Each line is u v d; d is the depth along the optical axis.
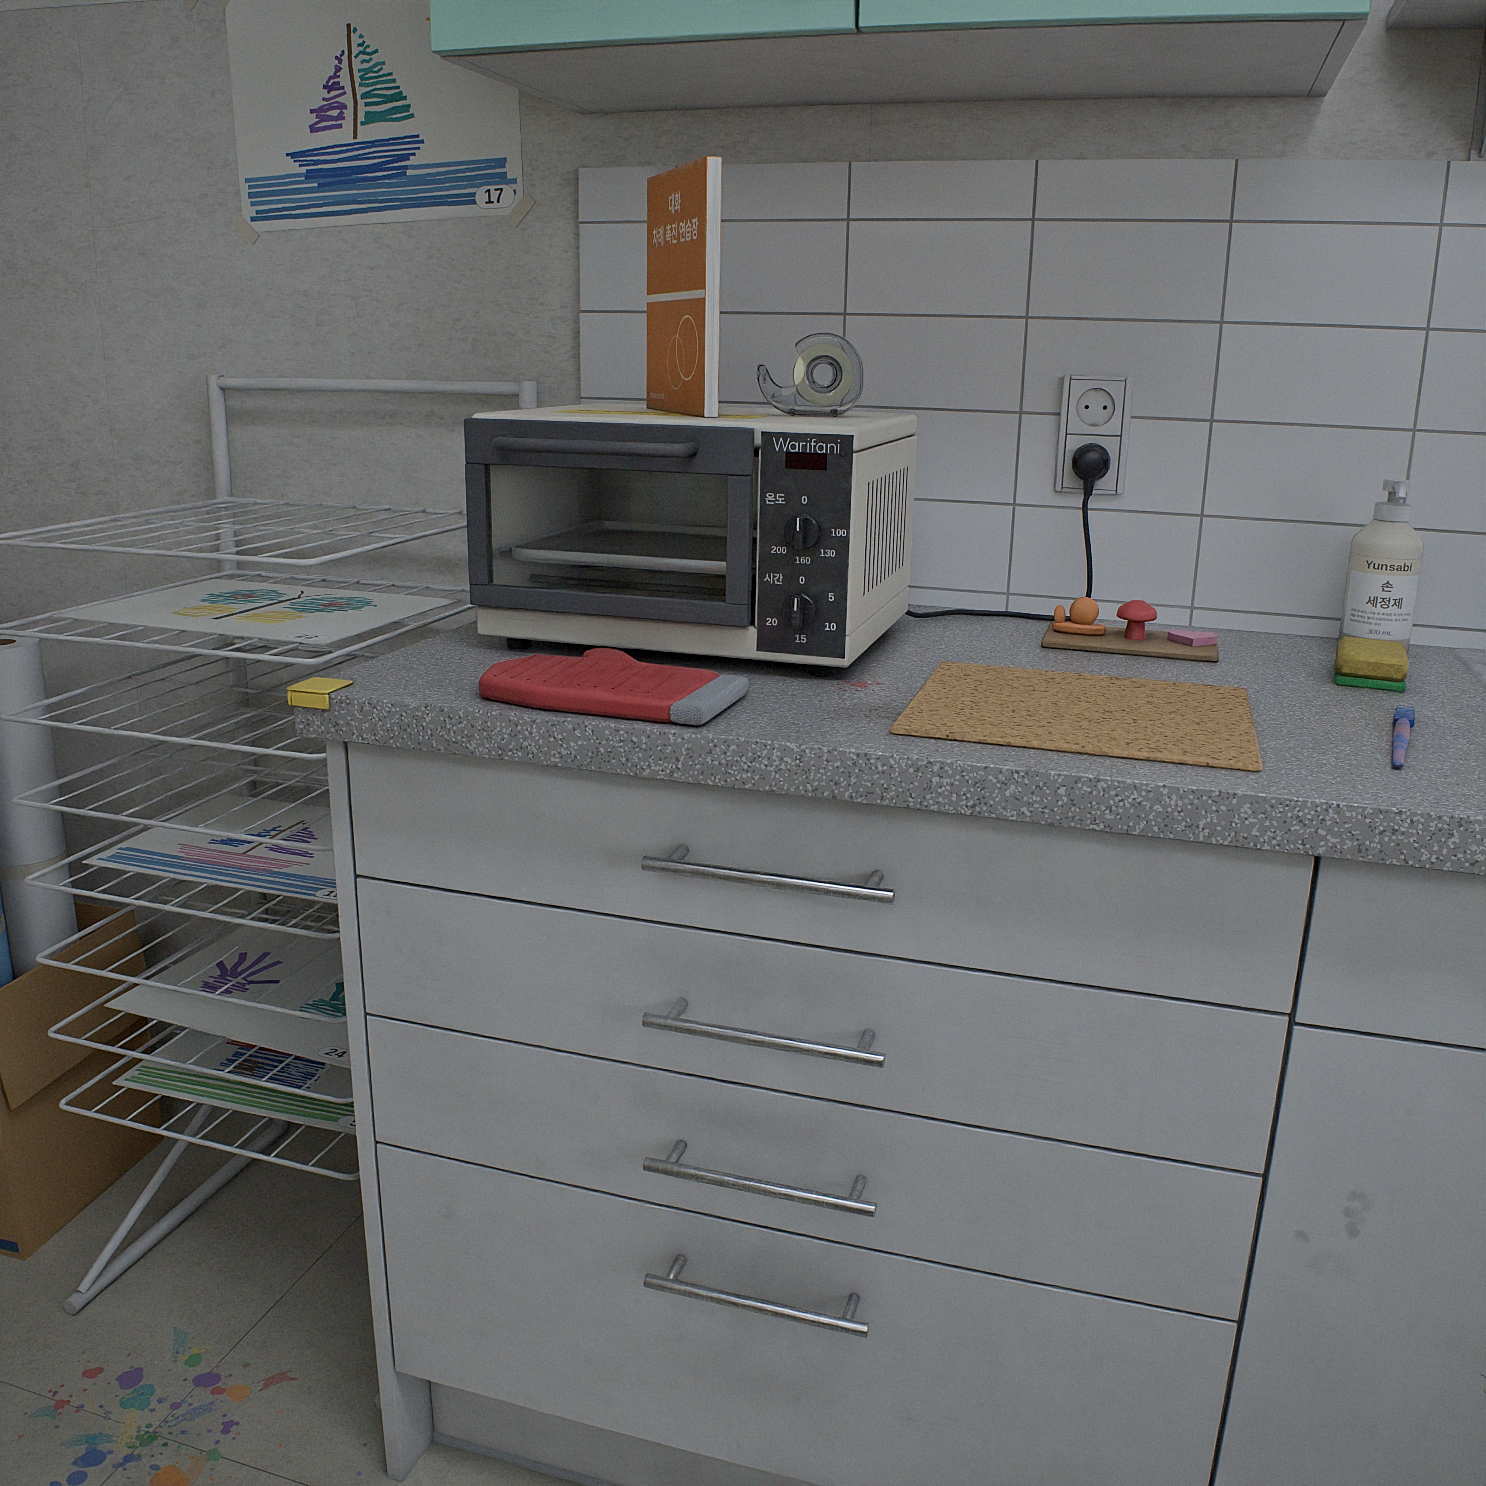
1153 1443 1.092
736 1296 1.133
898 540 1.317
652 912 1.102
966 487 1.478
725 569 1.182
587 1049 1.159
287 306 1.684
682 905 1.092
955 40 1.106
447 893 1.160
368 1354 1.565
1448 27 1.222
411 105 1.563
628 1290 1.217
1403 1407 1.016
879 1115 1.088
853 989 1.065
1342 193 1.289
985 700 1.091
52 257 1.773
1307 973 0.951
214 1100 1.547
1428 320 1.295
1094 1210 1.052
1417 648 1.358
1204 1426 1.073
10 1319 1.593
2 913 1.696
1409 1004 0.934
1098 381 1.398
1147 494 1.421
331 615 1.452
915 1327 1.132
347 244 1.637
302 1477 1.384
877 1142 1.095
